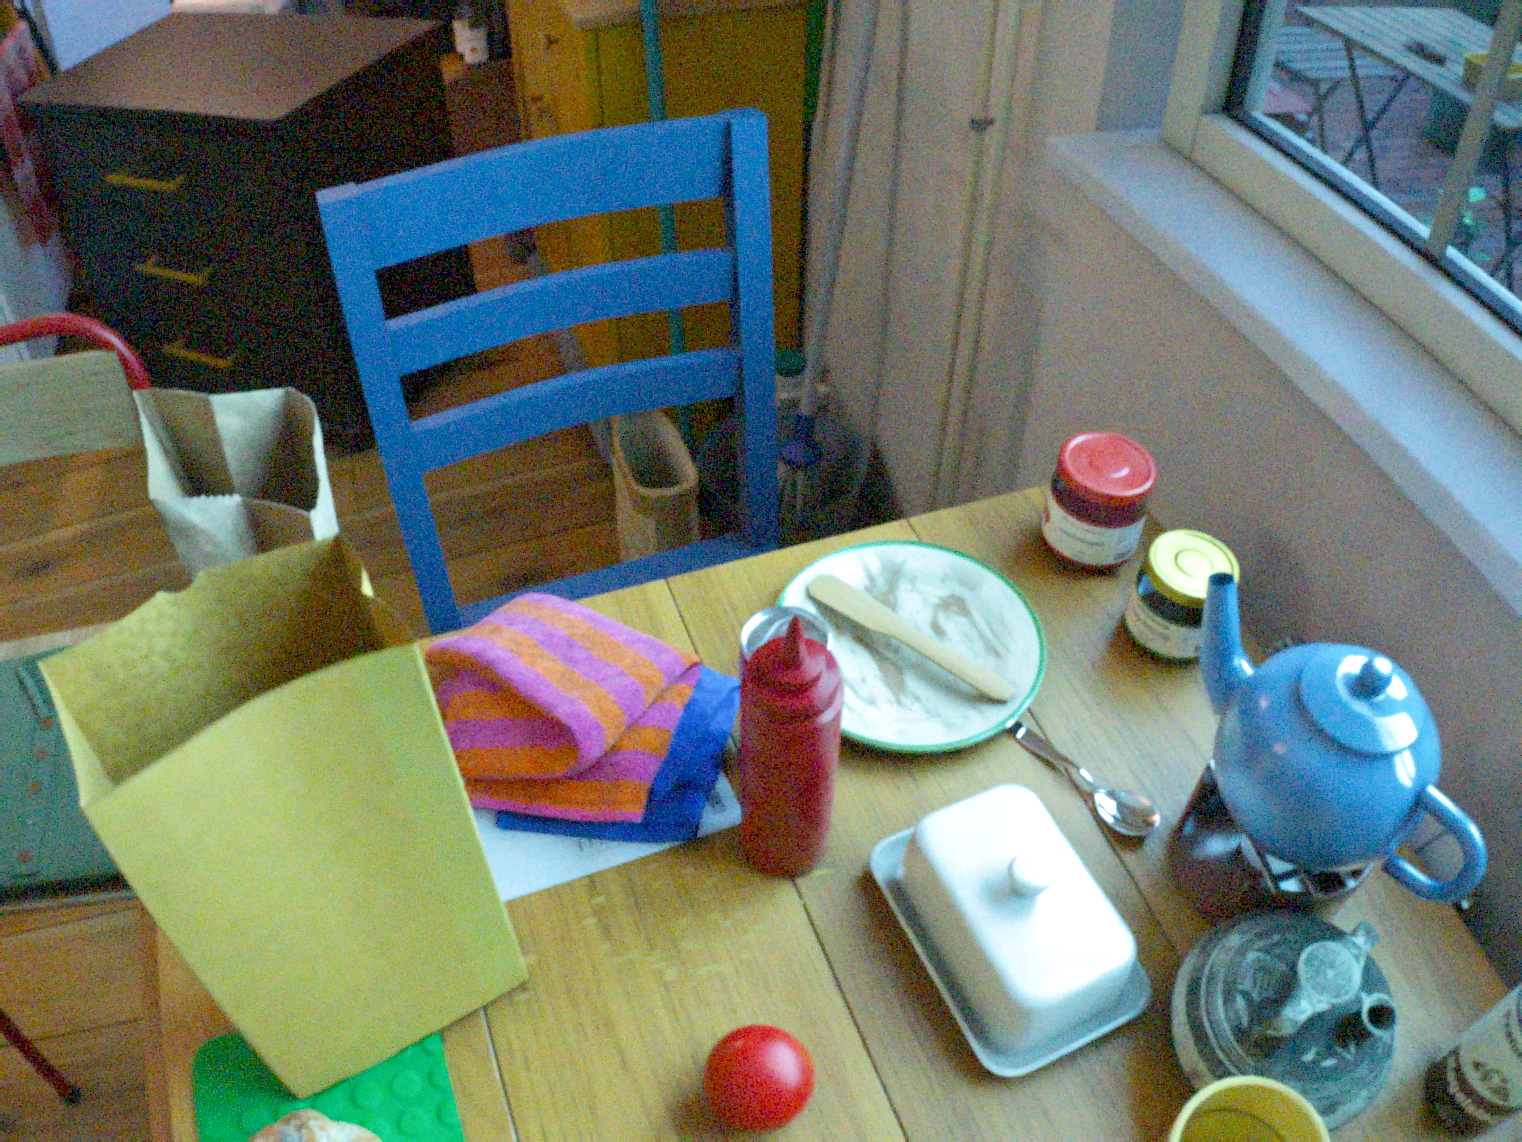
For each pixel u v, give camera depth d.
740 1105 0.553
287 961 0.511
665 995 0.639
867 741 0.742
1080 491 0.821
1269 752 0.568
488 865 0.558
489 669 0.726
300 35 1.934
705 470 1.810
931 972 0.631
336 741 0.465
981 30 1.182
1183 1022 0.561
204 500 0.543
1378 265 0.810
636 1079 0.602
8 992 1.351
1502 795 0.736
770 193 1.789
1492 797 0.746
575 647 0.739
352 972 0.546
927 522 0.914
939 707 0.777
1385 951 0.639
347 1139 0.547
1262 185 0.914
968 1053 0.611
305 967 0.521
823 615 0.833
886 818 0.723
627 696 0.694
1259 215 0.928
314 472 0.647
